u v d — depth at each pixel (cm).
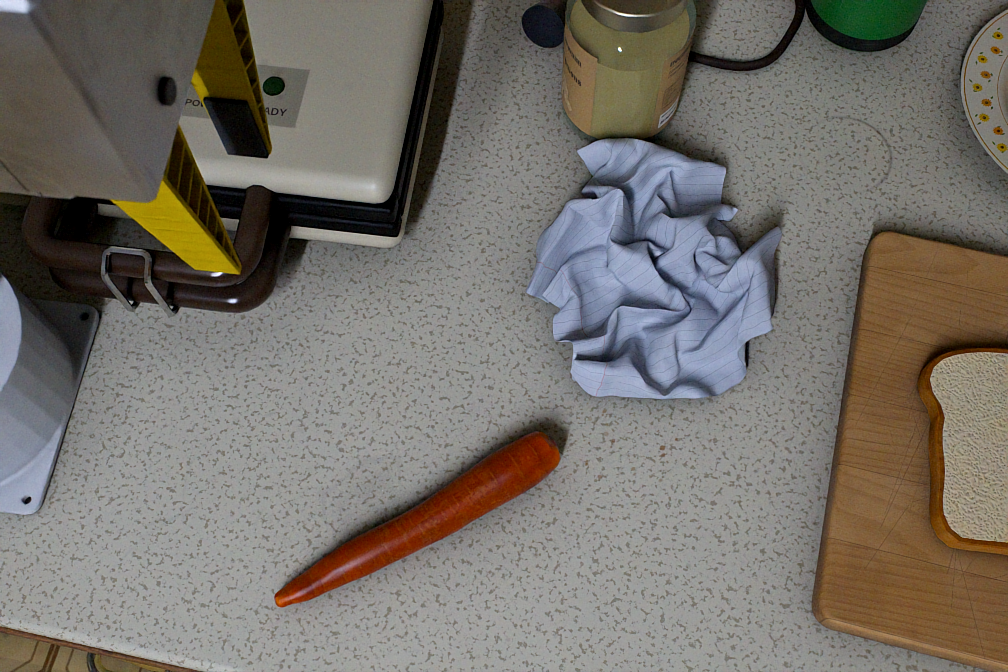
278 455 60.9
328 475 60.4
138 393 62.6
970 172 67.8
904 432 58.9
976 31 72.3
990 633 54.5
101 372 63.2
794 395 61.9
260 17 62.6
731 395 62.0
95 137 20.2
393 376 62.8
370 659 56.3
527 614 57.1
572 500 59.6
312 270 65.7
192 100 60.3
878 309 61.9
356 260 65.9
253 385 62.7
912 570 55.8
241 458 60.9
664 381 61.8
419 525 56.9
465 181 68.1
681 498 59.6
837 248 65.8
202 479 60.4
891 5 67.2
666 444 60.9
